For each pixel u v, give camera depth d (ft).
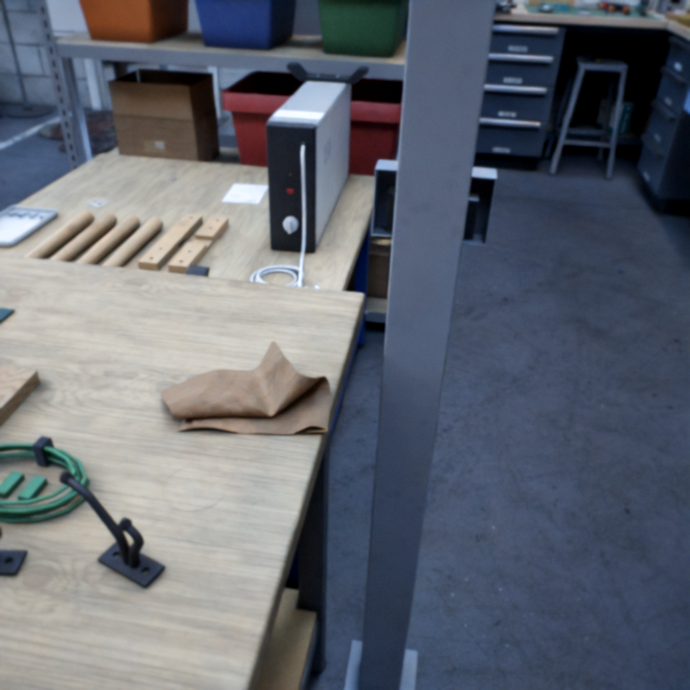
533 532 5.343
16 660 1.452
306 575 3.714
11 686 1.403
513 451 6.167
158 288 2.931
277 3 6.452
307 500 1.948
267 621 1.558
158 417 2.174
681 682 4.306
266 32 6.421
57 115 15.989
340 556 5.082
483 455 6.107
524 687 4.245
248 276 4.677
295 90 7.725
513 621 4.649
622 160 14.221
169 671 1.442
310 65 6.275
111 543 1.731
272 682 3.500
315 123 4.561
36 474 1.936
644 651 4.484
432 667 4.341
